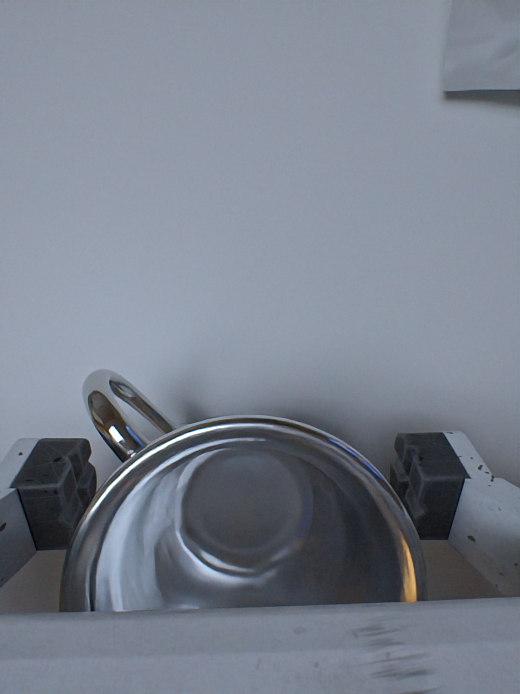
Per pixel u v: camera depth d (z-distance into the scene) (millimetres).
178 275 153
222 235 155
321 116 158
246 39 157
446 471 93
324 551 135
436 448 99
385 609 59
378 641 54
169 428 128
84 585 86
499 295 159
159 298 153
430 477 92
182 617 58
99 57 154
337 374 155
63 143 153
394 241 158
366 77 159
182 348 153
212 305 154
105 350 152
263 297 155
